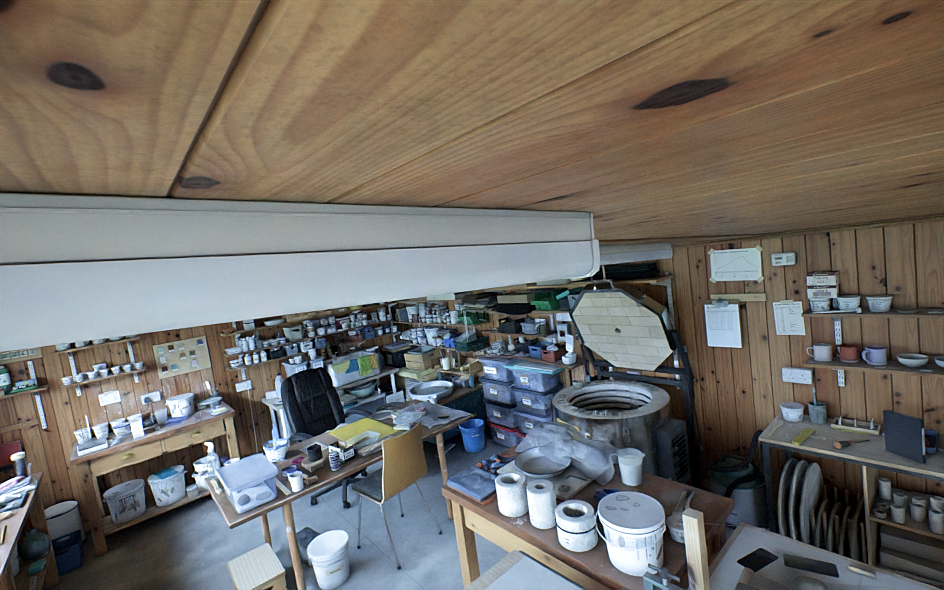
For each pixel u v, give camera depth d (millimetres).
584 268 601
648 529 1437
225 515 2434
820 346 2464
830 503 2555
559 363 3802
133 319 279
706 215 880
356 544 3210
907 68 191
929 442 2188
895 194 822
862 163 432
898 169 496
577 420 2888
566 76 166
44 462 3740
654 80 178
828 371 2572
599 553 1611
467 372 4780
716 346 3031
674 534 1614
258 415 4856
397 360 5662
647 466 2783
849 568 1487
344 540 2863
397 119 193
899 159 428
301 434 3741
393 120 194
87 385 3932
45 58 122
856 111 249
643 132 250
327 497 3957
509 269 502
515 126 218
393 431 3341
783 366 2743
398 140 223
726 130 263
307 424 4016
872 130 299
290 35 122
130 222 281
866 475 2175
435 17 120
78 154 200
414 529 3294
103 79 137
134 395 4151
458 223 460
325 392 4255
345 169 268
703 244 2981
